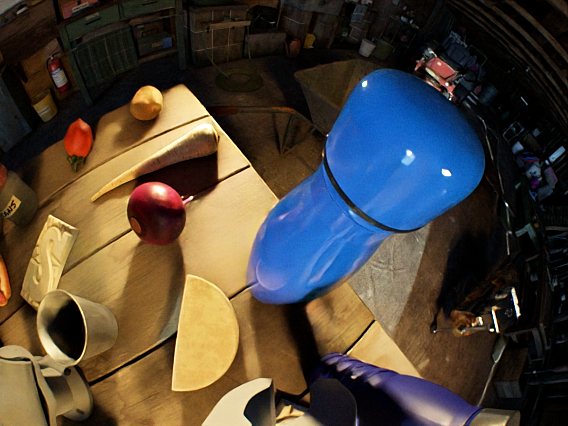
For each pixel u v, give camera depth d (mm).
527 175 2852
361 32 2715
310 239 76
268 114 1595
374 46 2759
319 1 1829
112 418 129
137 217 199
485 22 2281
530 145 3567
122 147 314
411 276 1166
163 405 162
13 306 138
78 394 119
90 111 1306
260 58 2101
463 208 1614
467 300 926
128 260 236
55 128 1158
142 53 1391
